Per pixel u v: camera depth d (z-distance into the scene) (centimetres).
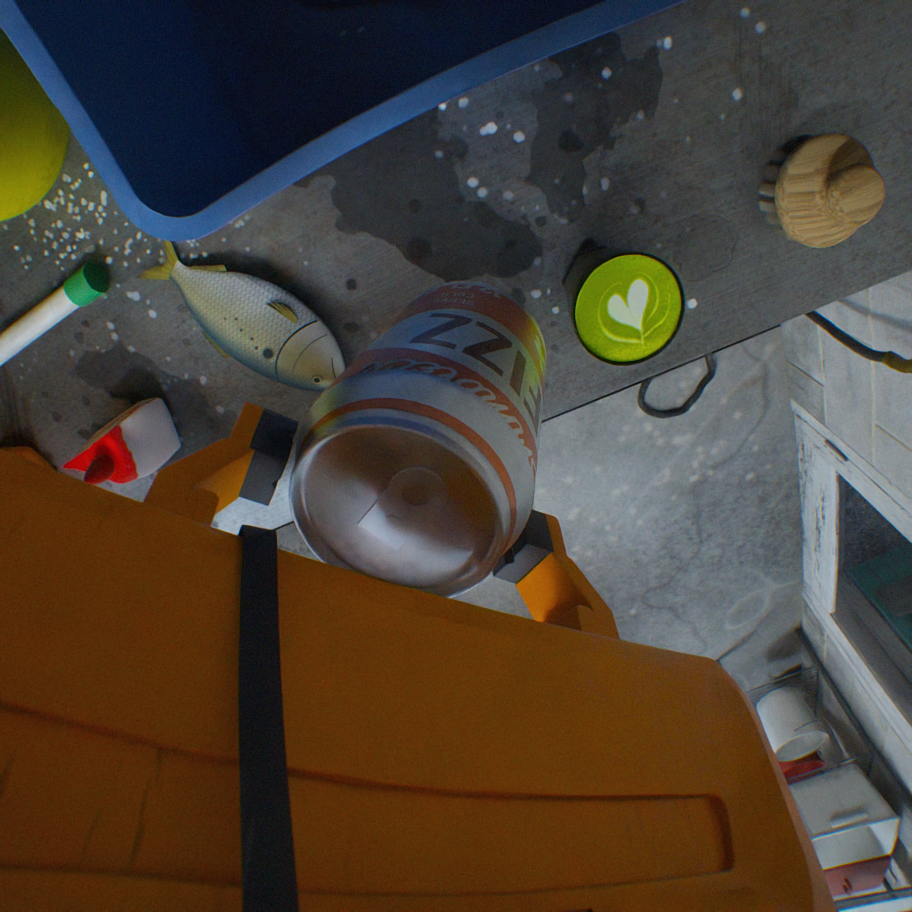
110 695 5.9
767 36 32.7
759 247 41.4
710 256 42.0
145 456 46.7
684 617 194.6
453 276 43.3
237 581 8.0
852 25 32.0
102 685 5.9
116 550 7.2
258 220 40.4
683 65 34.1
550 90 35.5
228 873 5.3
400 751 7.5
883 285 83.4
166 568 7.5
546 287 43.7
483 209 40.4
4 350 42.6
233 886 5.1
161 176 23.6
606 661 11.1
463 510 12.2
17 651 5.5
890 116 35.1
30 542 6.5
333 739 7.1
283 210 40.1
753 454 155.7
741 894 7.9
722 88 34.8
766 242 41.1
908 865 157.0
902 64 33.2
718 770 10.3
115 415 49.6
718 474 159.5
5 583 6.0
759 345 136.9
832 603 163.9
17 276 41.6
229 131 32.1
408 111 20.1
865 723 157.6
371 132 20.6
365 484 12.3
